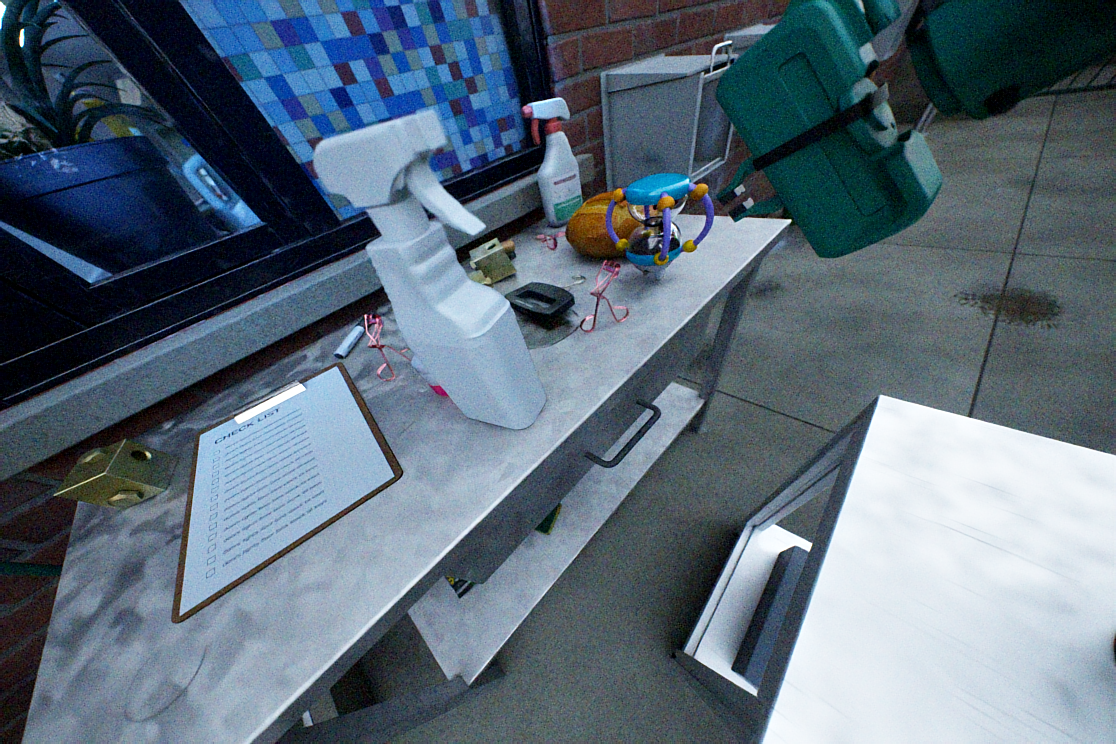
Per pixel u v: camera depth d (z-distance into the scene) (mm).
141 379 458
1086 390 1015
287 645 245
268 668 237
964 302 1376
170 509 372
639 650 790
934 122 3037
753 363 1371
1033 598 252
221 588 285
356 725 384
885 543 296
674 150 835
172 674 247
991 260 1528
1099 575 254
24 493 462
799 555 672
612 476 890
